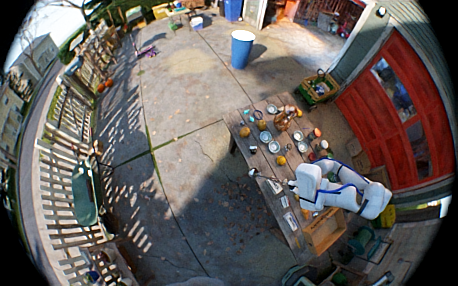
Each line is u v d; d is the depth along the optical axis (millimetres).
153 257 1172
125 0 2602
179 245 1301
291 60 2705
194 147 1827
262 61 2591
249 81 2326
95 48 2084
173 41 2896
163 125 1939
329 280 773
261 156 992
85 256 459
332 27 3898
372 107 1426
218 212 1514
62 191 749
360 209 192
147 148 1790
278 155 997
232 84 2280
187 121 1972
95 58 2025
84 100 1805
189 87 2231
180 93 2177
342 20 3965
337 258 1094
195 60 2533
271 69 2501
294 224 757
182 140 1859
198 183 1646
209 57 2577
